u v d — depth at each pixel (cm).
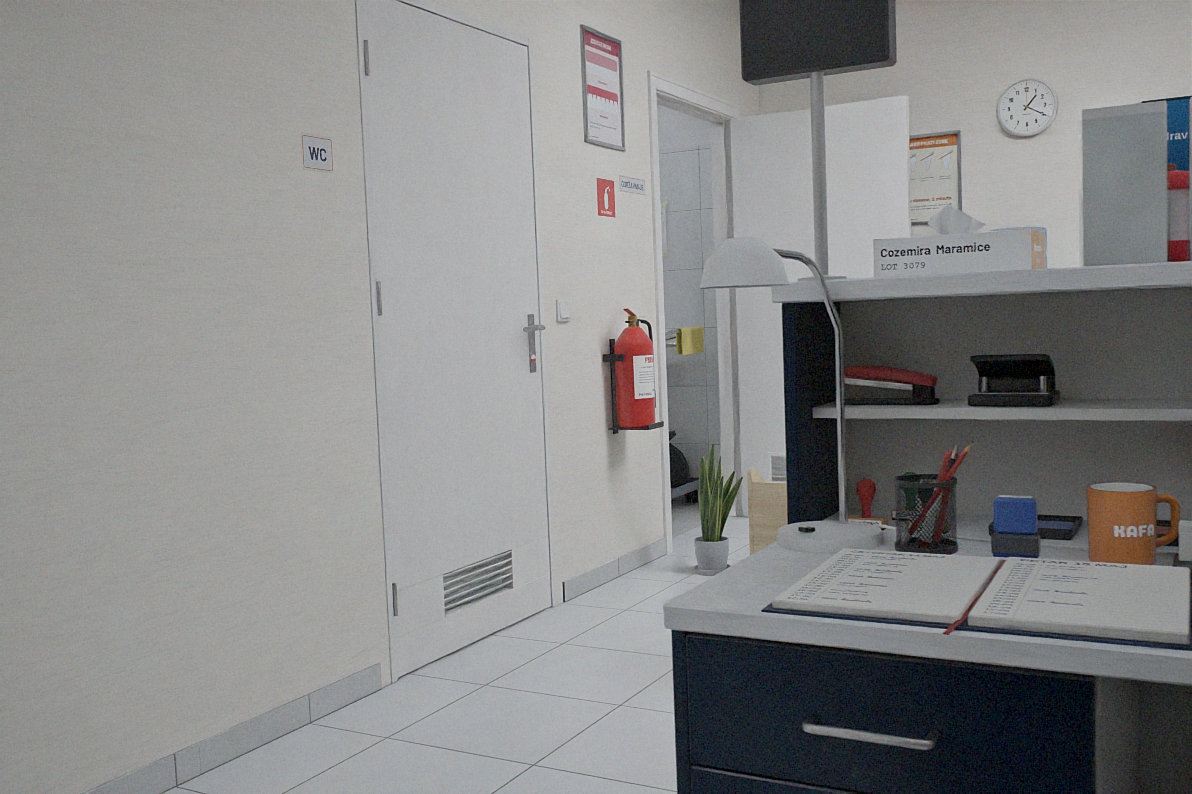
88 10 246.2
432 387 354.3
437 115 356.7
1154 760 165.9
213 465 276.9
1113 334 164.0
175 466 266.8
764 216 564.2
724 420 589.3
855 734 116.0
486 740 287.8
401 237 340.9
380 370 331.7
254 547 288.7
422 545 349.7
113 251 251.8
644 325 485.4
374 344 329.4
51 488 238.3
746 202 568.5
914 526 147.8
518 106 398.1
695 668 128.4
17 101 231.6
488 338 381.6
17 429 231.6
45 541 237.1
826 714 121.3
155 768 260.3
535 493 407.7
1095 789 109.7
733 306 581.8
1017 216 548.7
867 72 578.0
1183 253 153.9
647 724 294.6
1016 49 542.8
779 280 143.3
